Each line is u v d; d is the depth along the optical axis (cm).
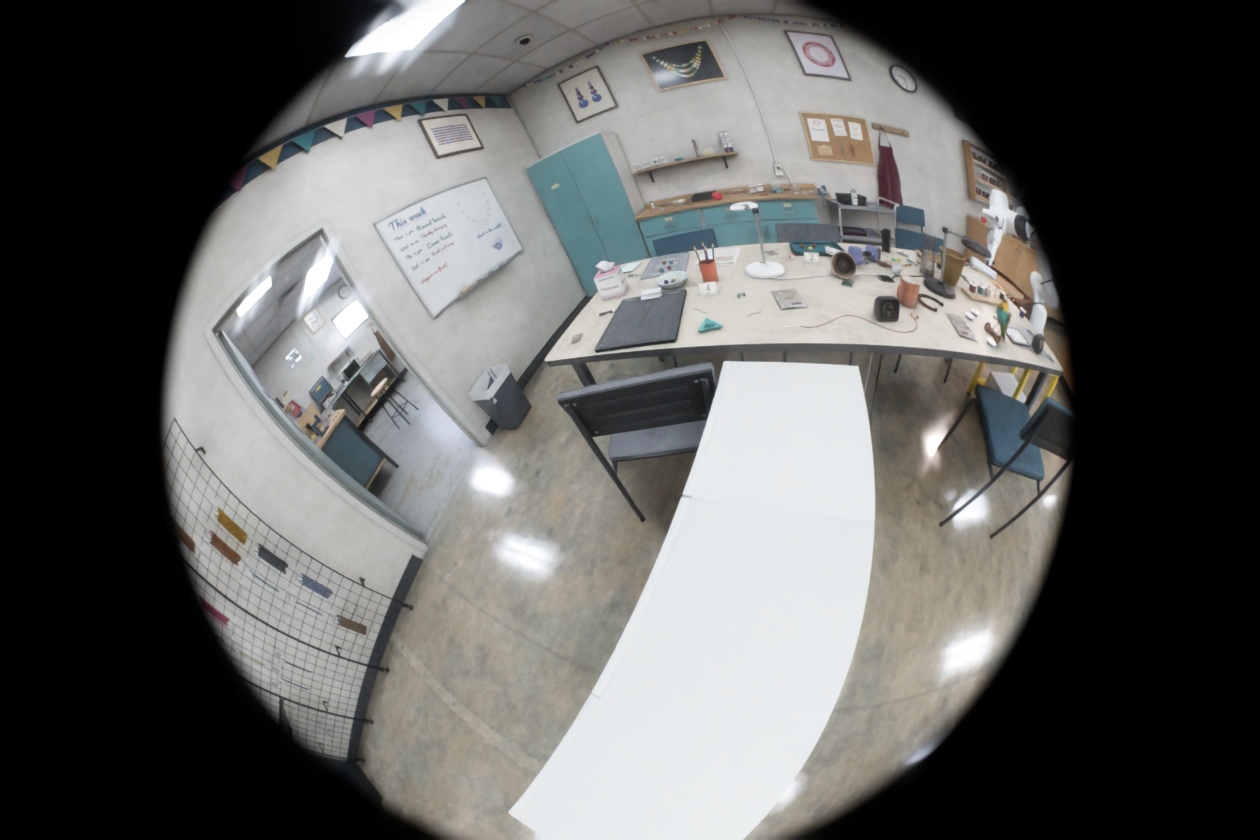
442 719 71.5
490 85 125.0
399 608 120.9
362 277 113.5
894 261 78.1
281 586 56.7
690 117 163.9
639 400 71.8
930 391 101.6
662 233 239.0
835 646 22.3
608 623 101.0
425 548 158.2
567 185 224.2
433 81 74.1
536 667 92.5
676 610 36.6
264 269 49.2
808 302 78.3
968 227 81.2
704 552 41.5
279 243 53.0
